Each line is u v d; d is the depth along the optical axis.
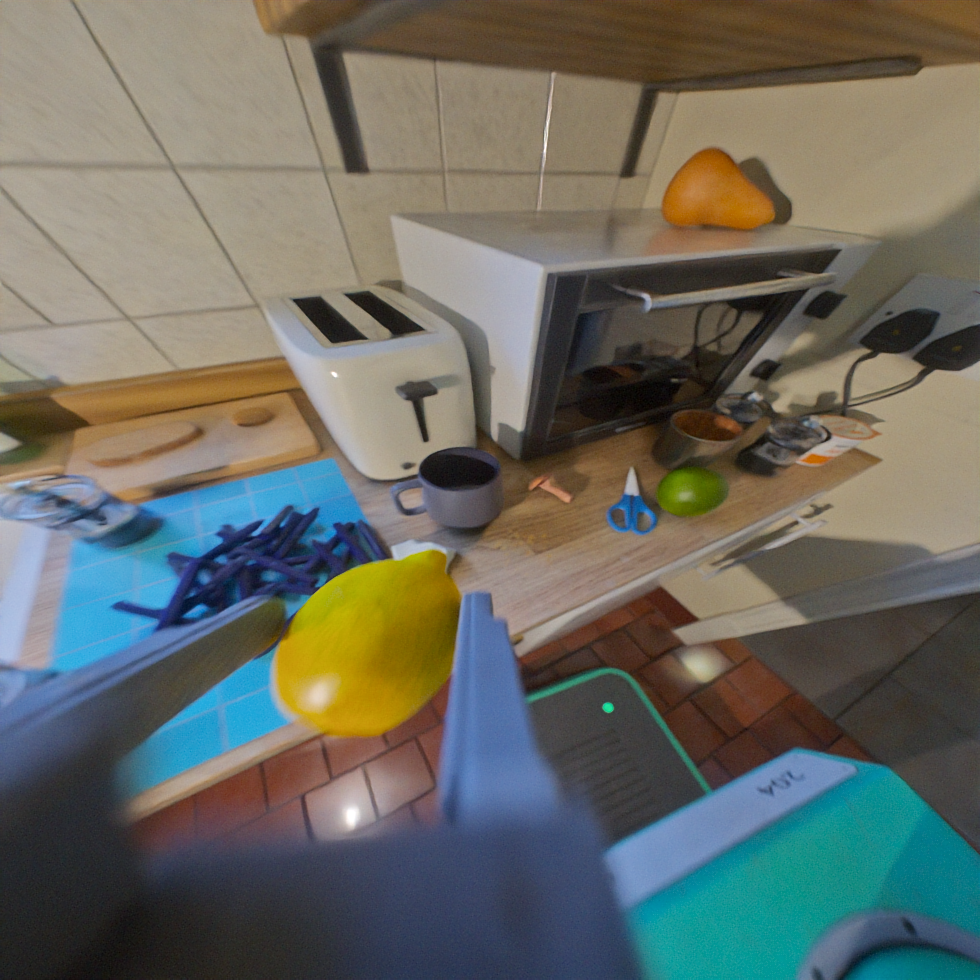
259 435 0.443
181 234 0.381
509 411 0.377
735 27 0.238
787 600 0.713
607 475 0.440
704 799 0.245
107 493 0.316
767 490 0.429
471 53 0.334
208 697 0.252
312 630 0.120
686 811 0.236
